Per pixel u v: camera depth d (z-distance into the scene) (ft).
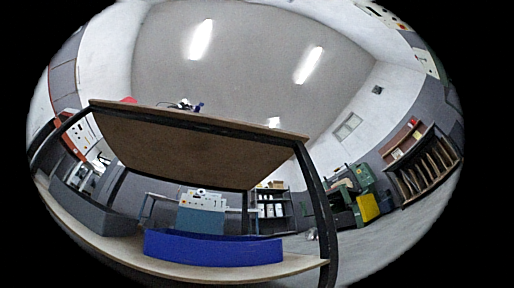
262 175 2.791
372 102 6.615
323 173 10.215
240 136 1.660
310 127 11.566
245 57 6.843
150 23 3.406
